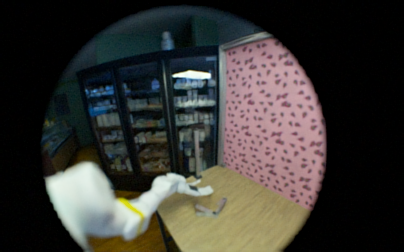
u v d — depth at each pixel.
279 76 0.630
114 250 1.210
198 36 1.776
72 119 4.464
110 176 2.039
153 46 2.354
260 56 0.680
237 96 0.908
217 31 1.916
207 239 0.588
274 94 0.686
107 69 1.392
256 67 0.725
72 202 0.135
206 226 0.657
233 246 0.539
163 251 1.217
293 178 0.703
